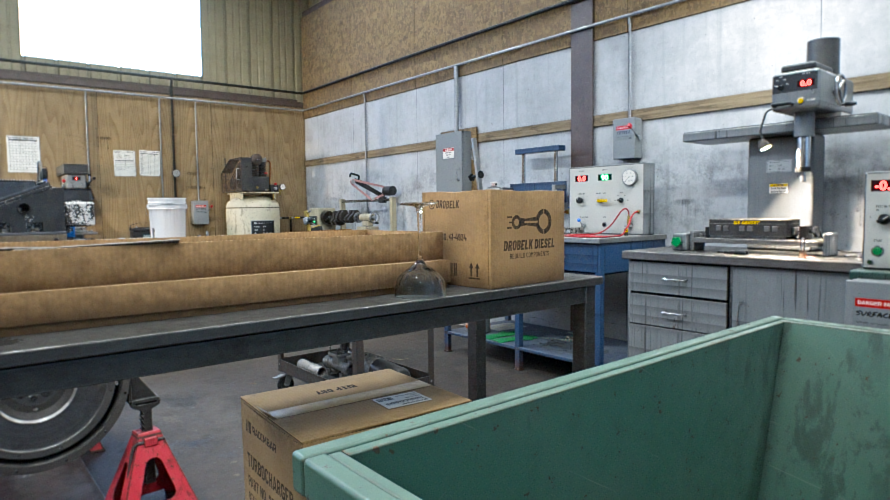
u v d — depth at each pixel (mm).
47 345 723
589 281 1366
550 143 4783
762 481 933
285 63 7963
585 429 641
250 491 1238
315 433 1039
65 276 822
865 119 2792
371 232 1436
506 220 1206
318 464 435
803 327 934
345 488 399
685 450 779
